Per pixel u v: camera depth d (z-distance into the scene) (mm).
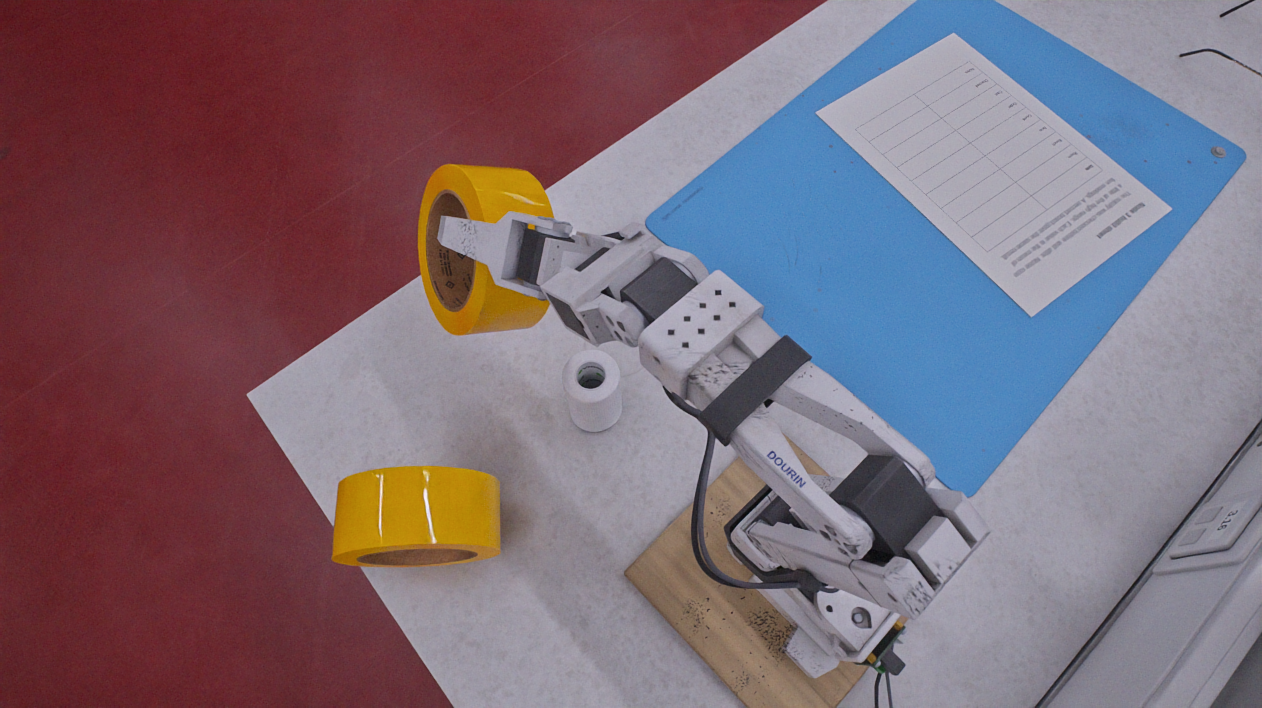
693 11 2033
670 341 289
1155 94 697
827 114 682
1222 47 725
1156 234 621
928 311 590
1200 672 381
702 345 287
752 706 456
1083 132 672
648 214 638
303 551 1386
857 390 560
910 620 488
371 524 410
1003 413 550
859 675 463
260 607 1341
